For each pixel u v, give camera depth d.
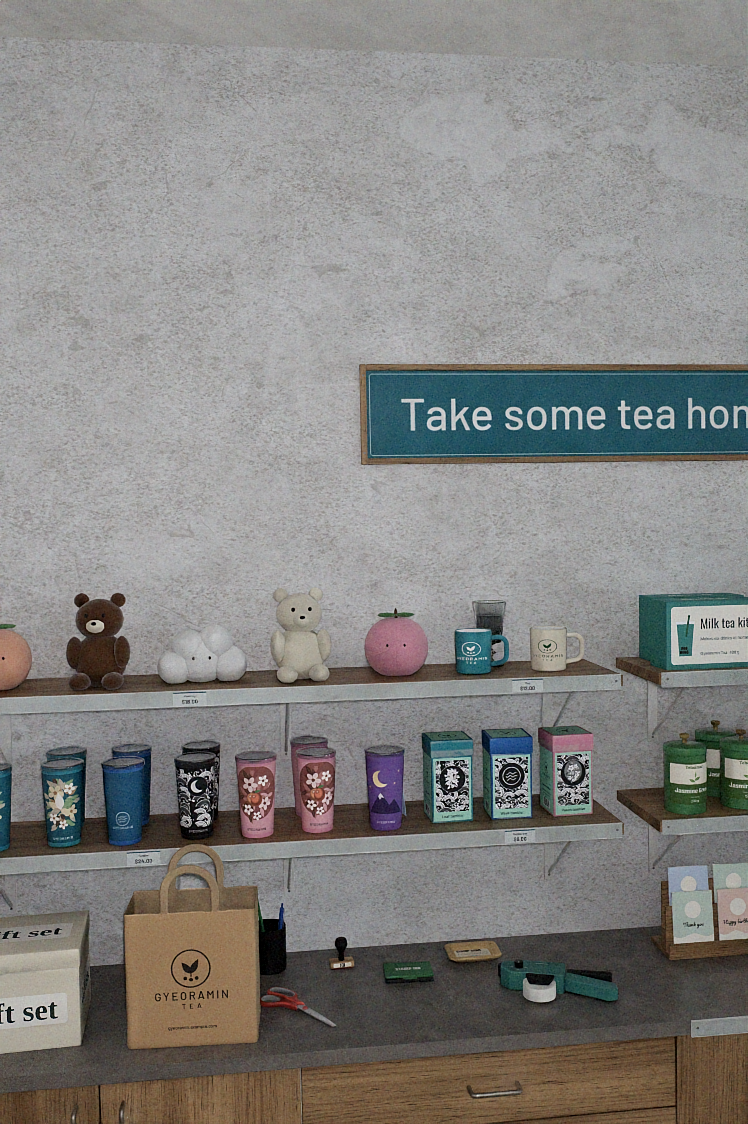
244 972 1.957
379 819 2.165
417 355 2.356
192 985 1.950
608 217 2.400
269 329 2.312
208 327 2.295
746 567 2.478
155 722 2.315
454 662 2.397
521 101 2.363
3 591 2.262
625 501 2.433
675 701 2.317
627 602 2.444
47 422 2.259
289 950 2.375
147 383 2.283
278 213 2.304
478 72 2.348
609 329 2.411
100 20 2.152
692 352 2.439
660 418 2.427
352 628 2.363
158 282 2.277
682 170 2.418
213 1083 1.931
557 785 2.245
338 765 2.372
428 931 2.415
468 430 2.370
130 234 2.265
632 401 2.417
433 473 2.372
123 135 2.255
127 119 2.254
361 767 2.379
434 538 2.379
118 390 2.275
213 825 2.228
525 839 2.163
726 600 2.241
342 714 2.368
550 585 2.418
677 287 2.428
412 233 2.344
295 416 2.327
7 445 2.250
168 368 2.287
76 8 2.100
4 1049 1.940
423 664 2.385
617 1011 2.061
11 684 2.099
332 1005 2.109
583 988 2.115
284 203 2.305
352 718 2.371
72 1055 1.929
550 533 2.413
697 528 2.459
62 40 2.231
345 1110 1.965
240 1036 1.961
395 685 2.115
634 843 2.471
